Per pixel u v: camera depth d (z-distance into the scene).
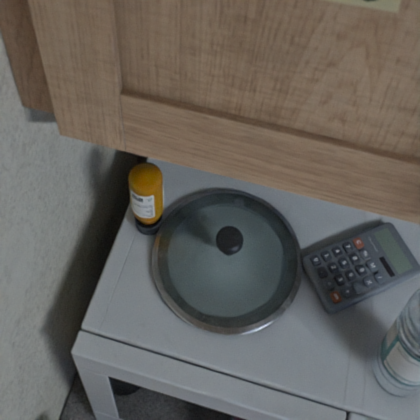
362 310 0.739
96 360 0.690
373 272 0.755
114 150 0.921
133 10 0.431
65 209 0.756
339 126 0.466
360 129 0.462
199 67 0.457
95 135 0.541
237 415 0.697
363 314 0.736
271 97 0.461
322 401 0.676
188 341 0.705
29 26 0.492
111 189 0.949
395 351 0.621
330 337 0.717
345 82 0.431
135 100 0.492
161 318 0.720
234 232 0.732
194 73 0.463
